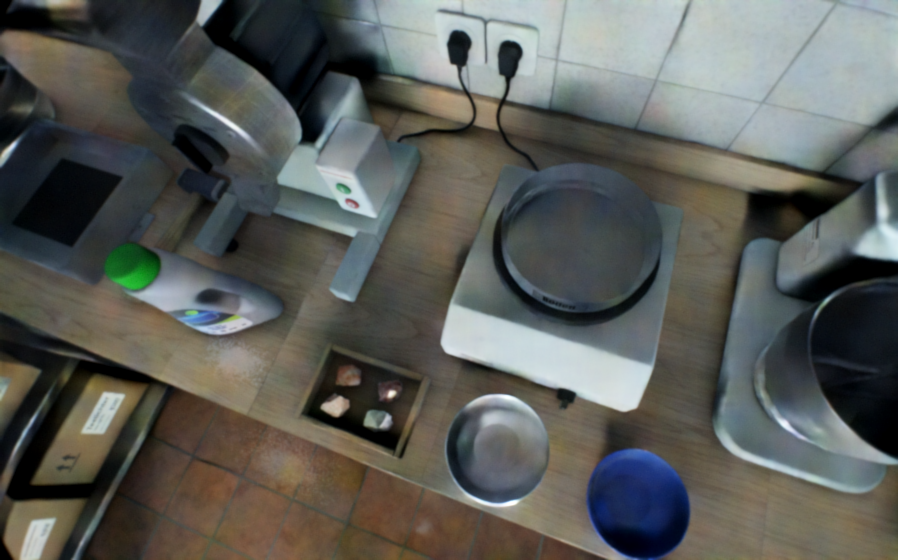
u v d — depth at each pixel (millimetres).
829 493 570
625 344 551
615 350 549
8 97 798
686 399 626
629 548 530
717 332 660
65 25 291
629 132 725
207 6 802
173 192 813
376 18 700
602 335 557
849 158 640
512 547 1338
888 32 473
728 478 584
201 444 1502
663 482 567
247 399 658
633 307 569
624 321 562
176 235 750
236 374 674
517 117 776
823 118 597
